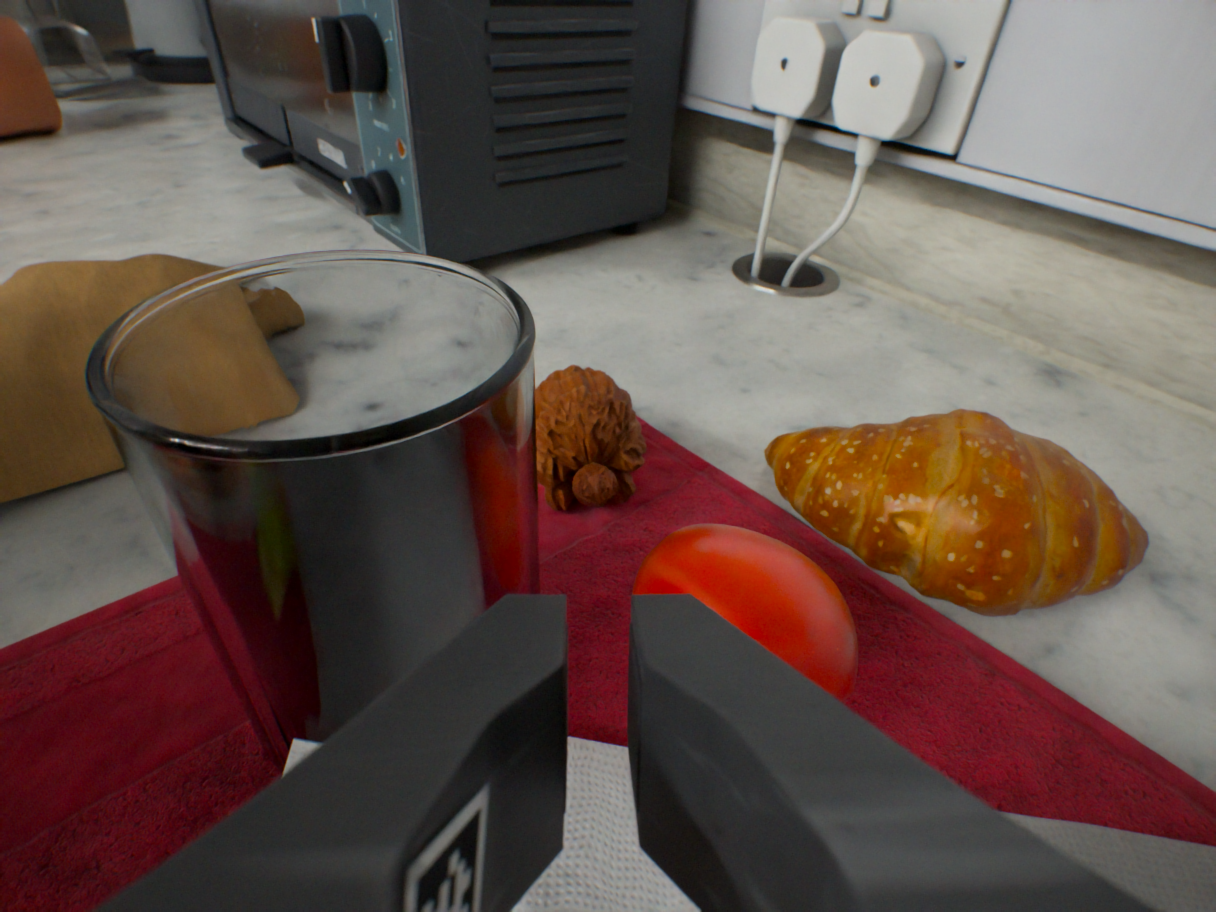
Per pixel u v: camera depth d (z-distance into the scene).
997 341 0.413
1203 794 0.184
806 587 0.176
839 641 0.173
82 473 0.263
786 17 0.378
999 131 0.342
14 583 0.225
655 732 0.077
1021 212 0.383
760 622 0.170
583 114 0.429
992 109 0.341
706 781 0.071
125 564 0.234
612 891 0.157
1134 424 0.345
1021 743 0.194
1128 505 0.291
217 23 0.574
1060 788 0.184
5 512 0.251
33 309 0.291
